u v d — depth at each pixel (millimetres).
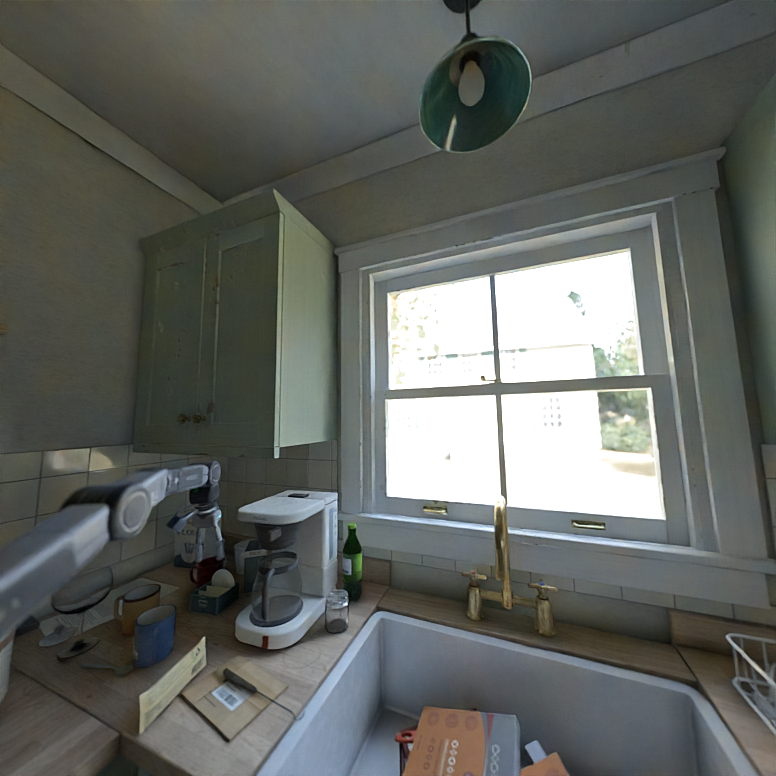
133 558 1119
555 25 833
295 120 1083
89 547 392
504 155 1038
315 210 1331
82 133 1047
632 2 789
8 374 868
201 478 679
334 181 1292
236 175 1321
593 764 668
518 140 1025
